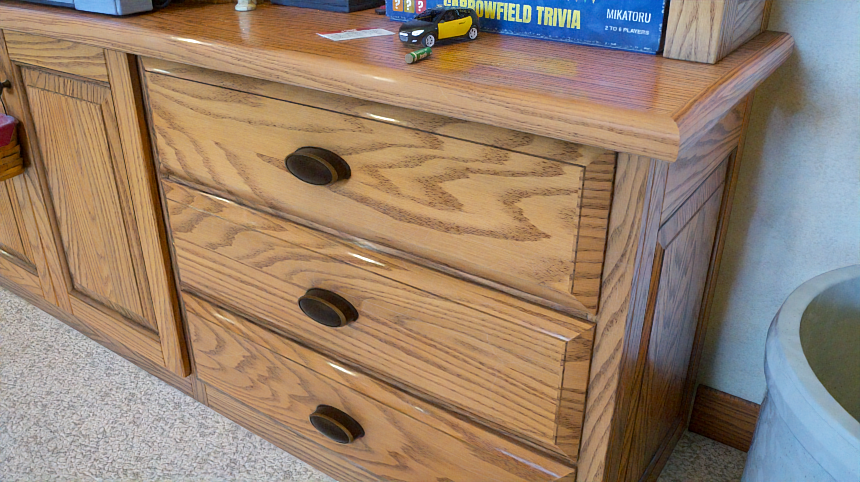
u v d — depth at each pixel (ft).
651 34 2.739
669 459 4.151
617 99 2.197
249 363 3.935
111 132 3.919
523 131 2.289
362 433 3.556
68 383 4.749
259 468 4.078
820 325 2.718
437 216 2.761
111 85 3.714
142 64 3.536
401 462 3.476
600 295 2.548
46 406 4.535
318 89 2.728
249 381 4.006
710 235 3.415
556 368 2.702
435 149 2.647
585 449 2.856
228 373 4.107
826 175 3.422
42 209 4.733
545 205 2.464
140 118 3.717
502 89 2.303
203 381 4.362
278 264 3.450
